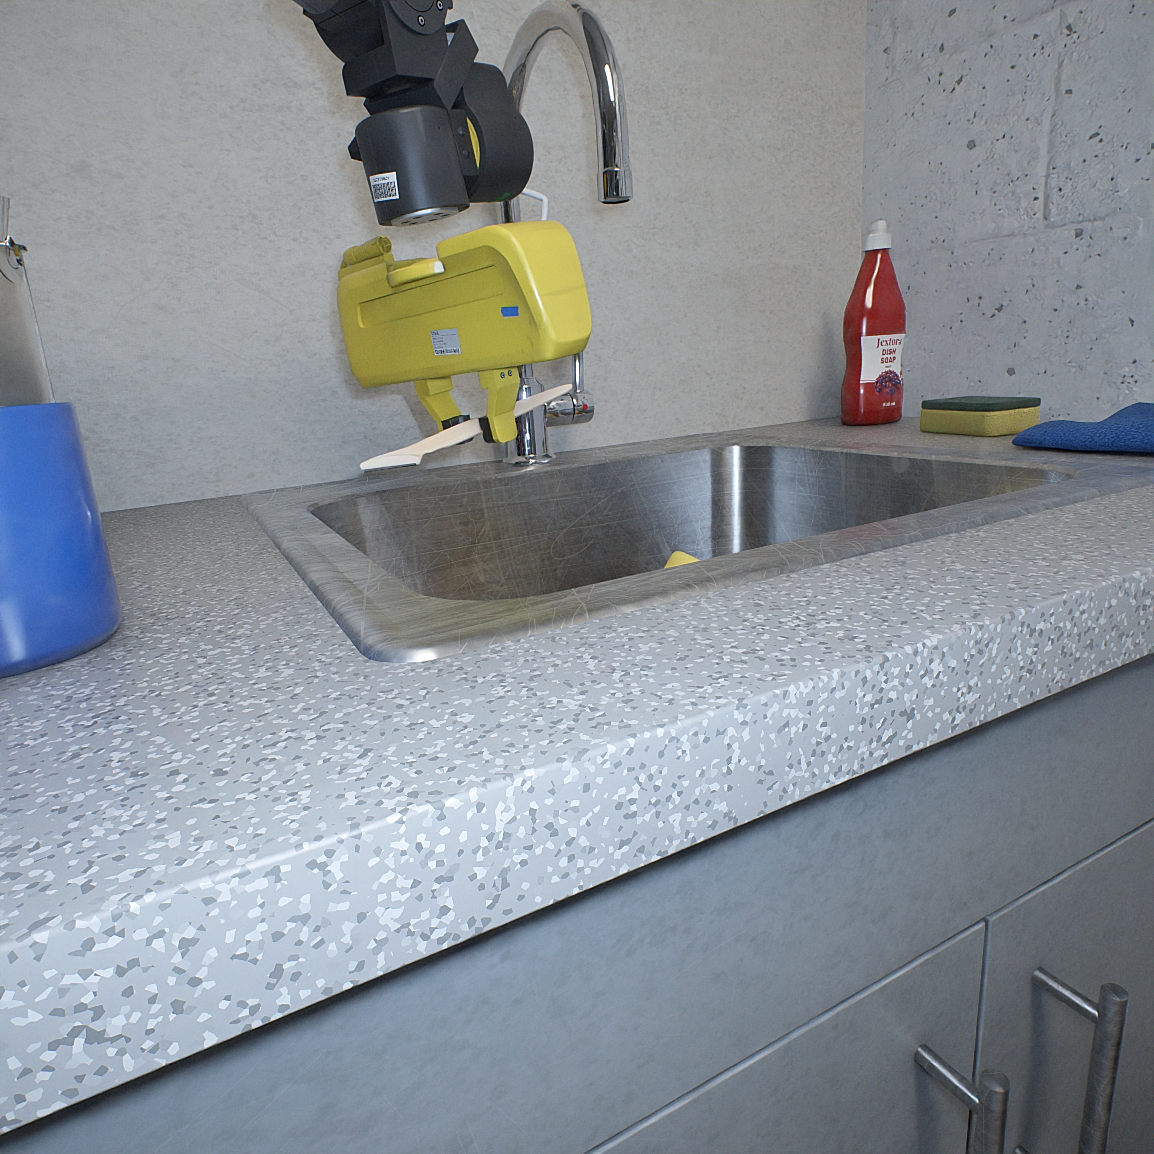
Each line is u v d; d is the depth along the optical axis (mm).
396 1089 237
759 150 907
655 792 209
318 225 702
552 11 559
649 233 861
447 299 457
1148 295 734
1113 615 303
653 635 275
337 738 213
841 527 720
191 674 270
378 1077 233
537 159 785
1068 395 815
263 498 659
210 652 291
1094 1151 403
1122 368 765
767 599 305
